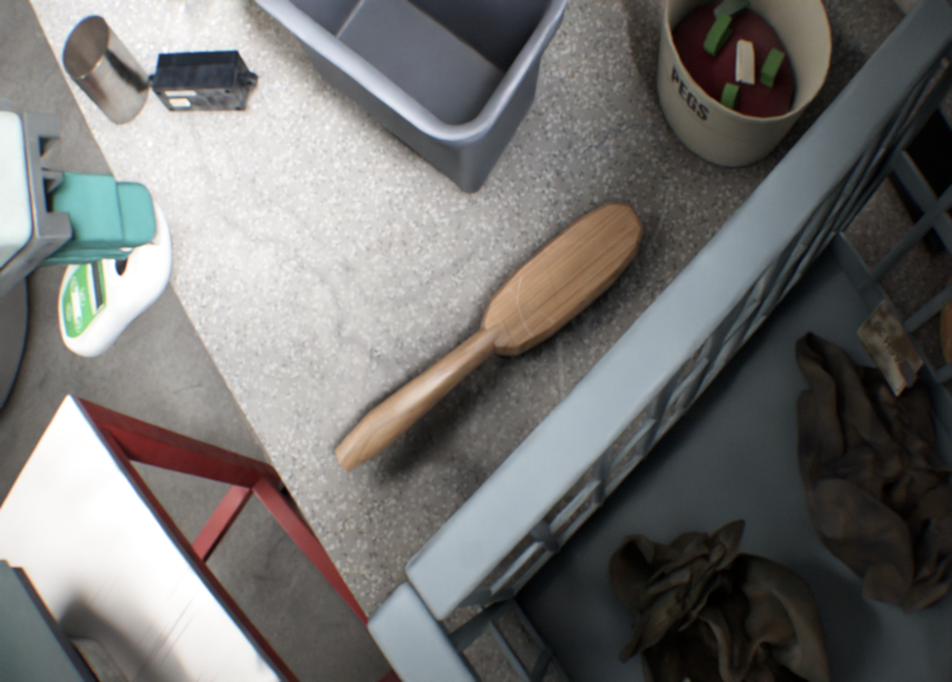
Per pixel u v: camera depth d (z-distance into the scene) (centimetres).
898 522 41.7
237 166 60.8
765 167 57.3
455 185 59.0
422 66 60.3
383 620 30.6
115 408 154.2
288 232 59.5
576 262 53.6
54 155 165.2
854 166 34.2
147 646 69.3
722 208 57.1
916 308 54.7
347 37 61.3
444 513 55.3
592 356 56.2
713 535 45.1
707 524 53.2
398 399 52.4
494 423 56.0
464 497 55.4
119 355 156.0
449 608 30.6
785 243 31.8
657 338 31.5
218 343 58.6
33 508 72.3
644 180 57.9
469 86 59.7
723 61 55.1
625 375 31.4
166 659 69.0
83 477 72.4
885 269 49.8
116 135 62.4
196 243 60.1
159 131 62.0
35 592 65.1
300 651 143.8
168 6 64.0
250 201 60.2
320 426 57.0
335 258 58.9
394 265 58.4
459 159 51.6
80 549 71.3
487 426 56.0
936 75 57.4
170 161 61.4
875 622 50.9
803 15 52.8
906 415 48.8
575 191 58.2
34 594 64.6
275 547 147.2
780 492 53.1
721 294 31.5
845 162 32.0
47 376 156.8
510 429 55.9
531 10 50.7
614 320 56.5
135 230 38.7
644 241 57.2
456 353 53.0
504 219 58.3
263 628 145.0
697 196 57.4
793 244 35.4
